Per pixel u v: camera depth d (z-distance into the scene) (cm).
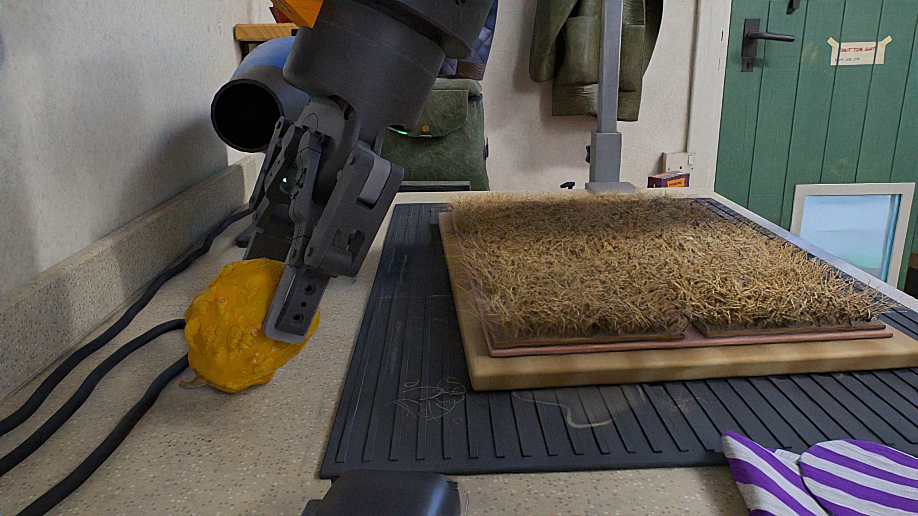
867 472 29.2
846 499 27.3
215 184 71.8
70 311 43.5
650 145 197.2
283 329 33.9
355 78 32.9
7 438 33.5
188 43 69.2
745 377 38.1
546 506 28.1
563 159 197.3
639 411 34.5
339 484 23.3
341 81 32.9
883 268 214.2
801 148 199.3
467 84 156.3
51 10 45.1
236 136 52.3
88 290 45.8
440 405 35.5
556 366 36.8
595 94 179.3
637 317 37.7
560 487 29.3
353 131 33.2
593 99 179.3
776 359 37.6
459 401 35.6
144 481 30.0
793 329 39.5
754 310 40.3
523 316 39.5
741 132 197.2
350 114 33.4
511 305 39.6
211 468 30.9
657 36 184.7
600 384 37.2
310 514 23.9
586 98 179.4
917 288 66.9
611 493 28.9
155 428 34.2
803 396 36.0
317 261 31.7
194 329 35.1
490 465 30.4
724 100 194.4
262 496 28.9
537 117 193.6
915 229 207.7
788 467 29.3
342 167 33.5
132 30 56.7
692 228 55.8
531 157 196.8
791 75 193.1
